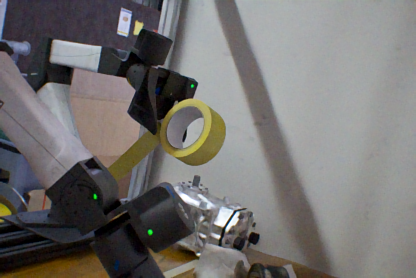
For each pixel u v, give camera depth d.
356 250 1.344
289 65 1.431
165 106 1.055
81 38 5.790
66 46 1.235
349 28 1.361
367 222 1.334
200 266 1.158
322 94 1.389
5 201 2.836
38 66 1.267
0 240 1.076
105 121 4.904
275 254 1.439
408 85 1.293
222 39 1.534
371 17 1.333
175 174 1.597
